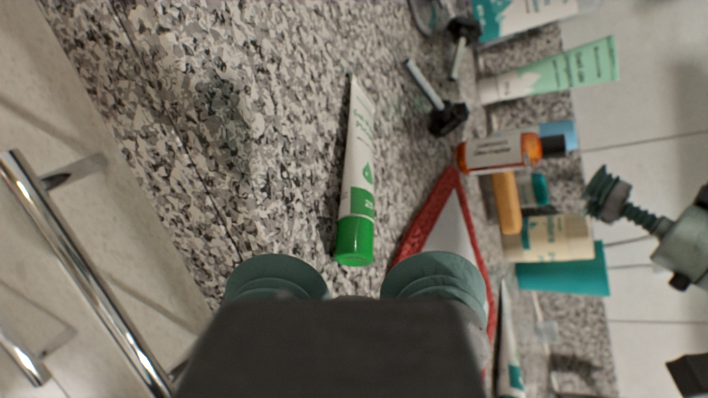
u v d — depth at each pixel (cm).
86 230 27.0
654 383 69.3
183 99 15.2
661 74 49.8
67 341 35.0
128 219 24.4
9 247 33.4
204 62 15.3
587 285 53.1
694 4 45.7
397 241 27.2
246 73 17.1
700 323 61.6
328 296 12.7
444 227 34.6
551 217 51.0
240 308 5.0
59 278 32.2
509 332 45.3
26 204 19.4
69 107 21.8
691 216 29.4
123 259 26.8
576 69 47.0
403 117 30.7
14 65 22.0
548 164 57.9
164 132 16.4
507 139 38.1
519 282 58.0
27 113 23.6
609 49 45.1
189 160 16.6
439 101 33.3
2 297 39.5
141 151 17.5
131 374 35.1
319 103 21.4
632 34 49.1
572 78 47.6
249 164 16.6
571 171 57.1
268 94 18.1
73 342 37.3
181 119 15.7
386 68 29.1
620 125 54.0
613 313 66.5
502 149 38.0
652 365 67.9
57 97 21.8
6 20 20.6
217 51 15.9
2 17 20.6
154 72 15.1
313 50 21.5
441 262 12.0
